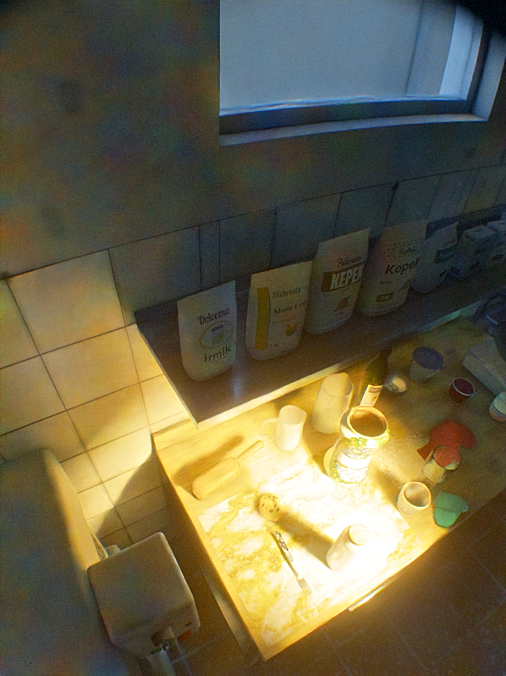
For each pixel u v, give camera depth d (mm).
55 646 661
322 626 1687
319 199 925
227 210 828
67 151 602
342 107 853
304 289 740
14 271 694
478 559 1862
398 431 1337
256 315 745
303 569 1037
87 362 922
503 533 1946
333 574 1027
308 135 792
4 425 924
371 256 841
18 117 534
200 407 748
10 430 944
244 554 1065
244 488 1197
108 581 722
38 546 782
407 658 1583
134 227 753
